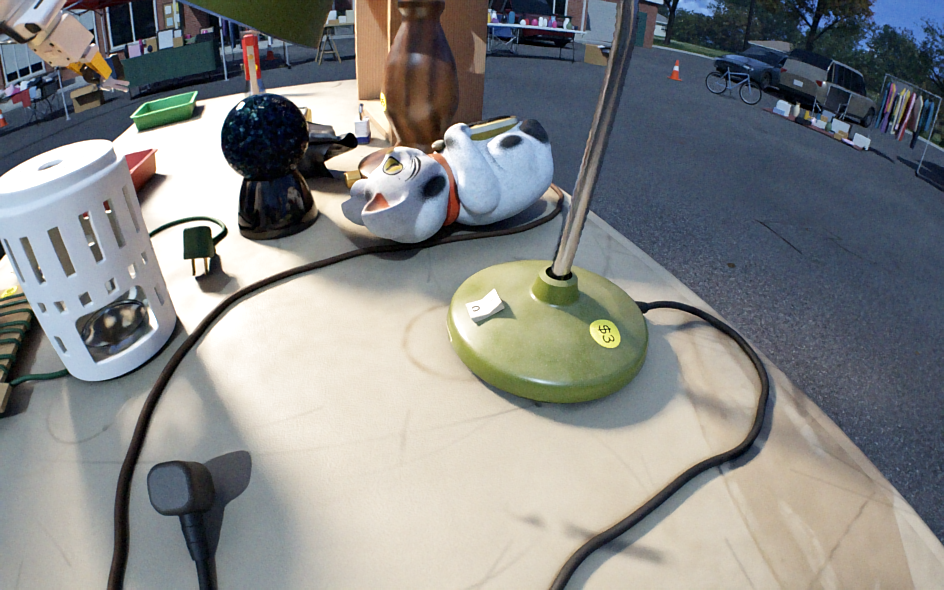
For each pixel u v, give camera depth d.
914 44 39.469
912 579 0.144
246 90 1.024
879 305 1.713
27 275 0.190
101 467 0.200
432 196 0.363
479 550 0.191
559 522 0.204
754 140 4.382
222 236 0.422
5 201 0.167
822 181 3.426
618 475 0.226
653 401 0.270
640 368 0.280
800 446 0.235
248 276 0.365
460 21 0.579
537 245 0.426
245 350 0.291
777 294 1.730
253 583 0.166
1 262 0.375
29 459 0.190
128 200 0.238
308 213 0.434
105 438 0.216
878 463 0.981
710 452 0.236
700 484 0.219
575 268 0.346
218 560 0.172
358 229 0.438
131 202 0.240
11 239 0.175
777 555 0.178
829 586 0.157
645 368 0.295
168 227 0.439
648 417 0.259
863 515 0.187
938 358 1.376
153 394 0.244
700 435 0.247
